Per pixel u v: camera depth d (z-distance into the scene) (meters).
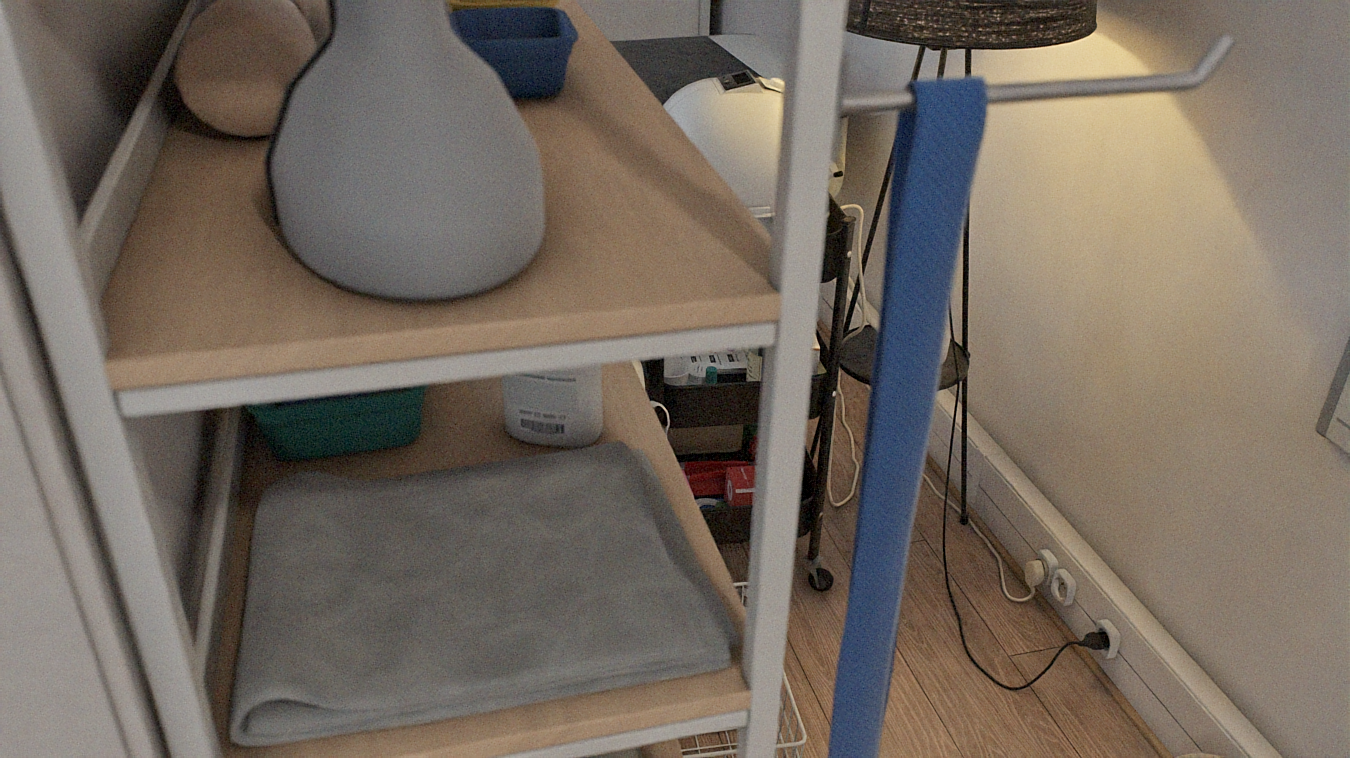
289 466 1.067
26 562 0.601
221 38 0.826
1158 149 1.797
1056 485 2.195
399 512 0.974
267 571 0.872
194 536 0.966
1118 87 0.657
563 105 0.977
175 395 0.596
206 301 0.640
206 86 0.834
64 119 0.724
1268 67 1.560
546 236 0.730
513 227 0.650
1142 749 1.887
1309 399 1.555
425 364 0.624
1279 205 1.568
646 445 1.110
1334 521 1.538
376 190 0.615
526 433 1.101
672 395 1.932
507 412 1.102
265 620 0.820
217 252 0.698
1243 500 1.701
